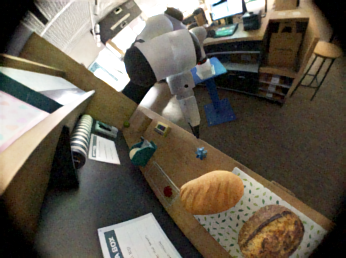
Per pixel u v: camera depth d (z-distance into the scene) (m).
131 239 0.191
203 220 0.300
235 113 1.237
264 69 0.679
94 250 0.113
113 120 0.961
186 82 0.253
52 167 0.161
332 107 0.430
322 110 0.513
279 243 0.100
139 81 0.177
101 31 2.559
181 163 0.476
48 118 0.099
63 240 0.087
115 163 0.504
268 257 0.095
